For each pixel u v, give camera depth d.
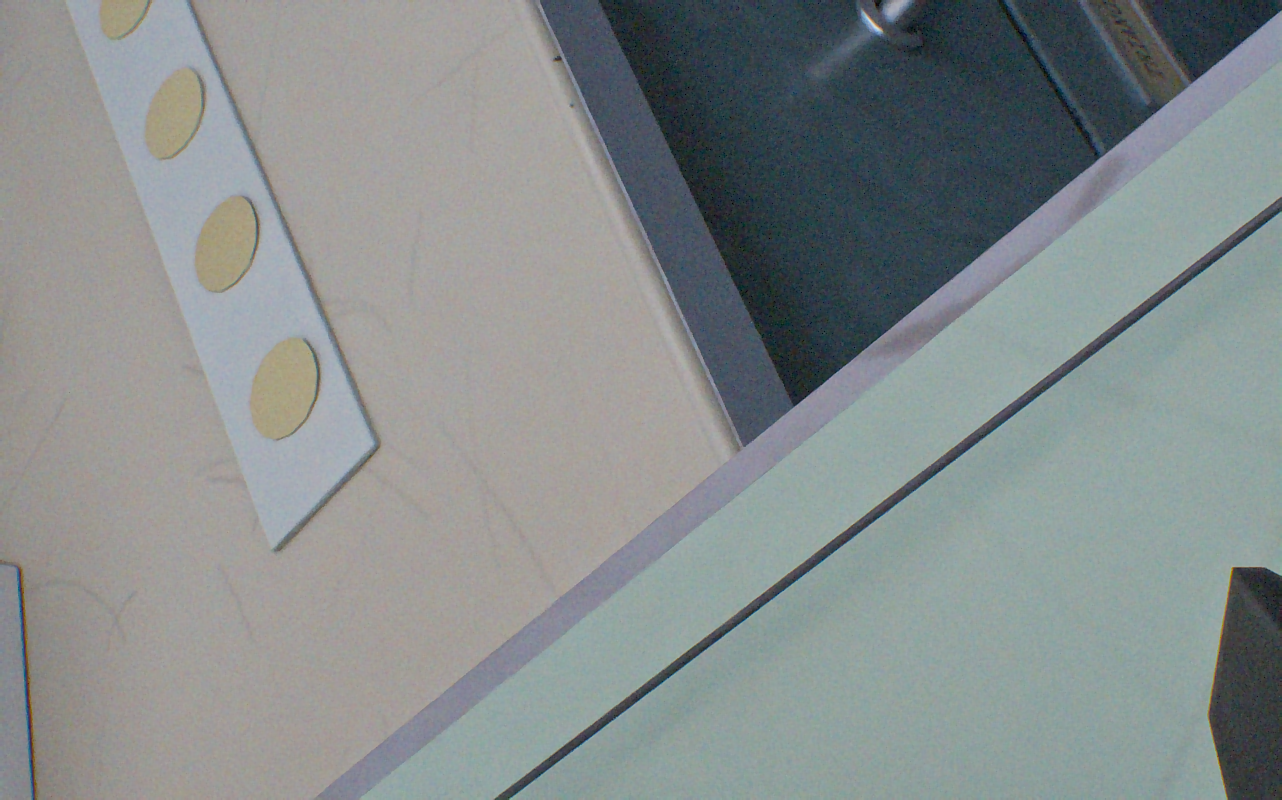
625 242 0.422
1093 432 0.212
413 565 0.443
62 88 0.575
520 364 0.433
